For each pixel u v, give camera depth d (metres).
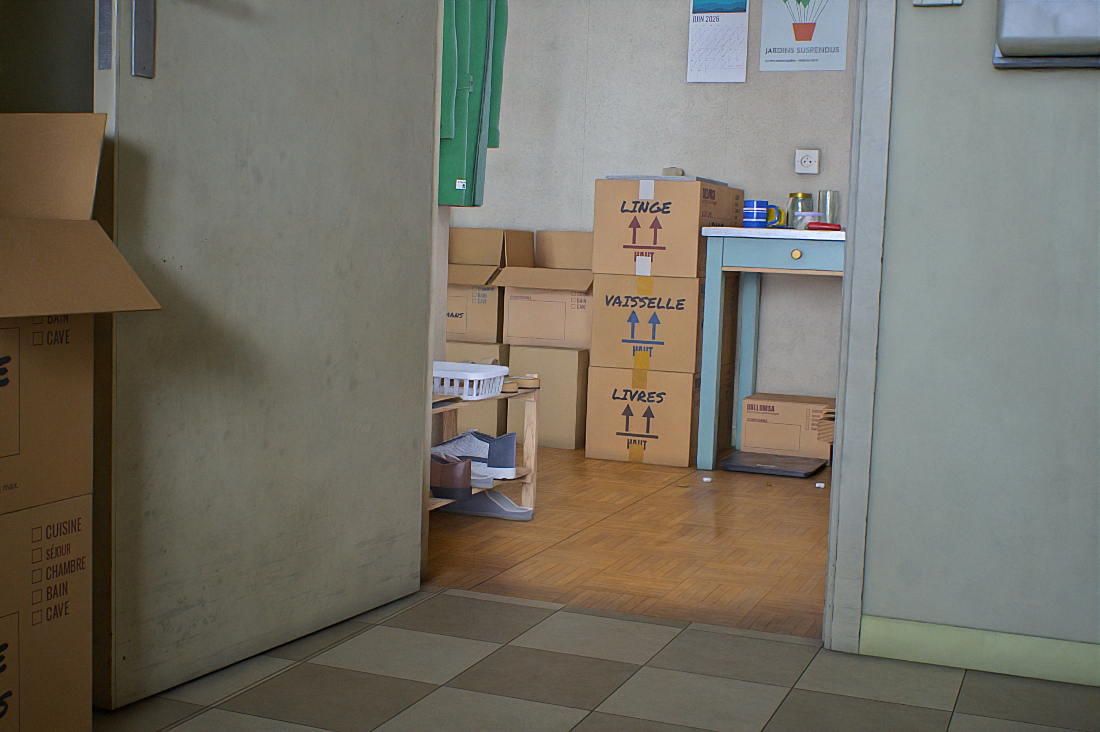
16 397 1.635
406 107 2.517
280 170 2.202
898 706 2.118
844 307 2.359
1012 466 2.278
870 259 2.328
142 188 1.928
